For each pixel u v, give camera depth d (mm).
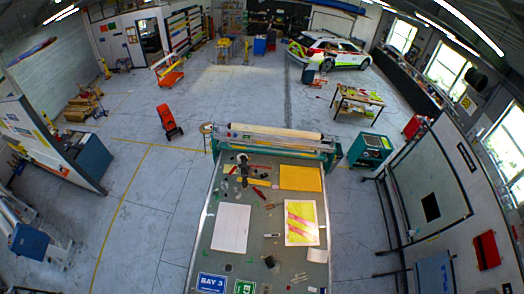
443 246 1603
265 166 2561
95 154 2841
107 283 1783
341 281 2249
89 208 2550
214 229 1915
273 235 1872
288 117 4737
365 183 3513
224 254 1751
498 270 607
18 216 1127
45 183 2581
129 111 4526
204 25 8521
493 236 843
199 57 7154
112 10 5486
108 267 1966
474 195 1305
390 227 2847
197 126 4271
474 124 3342
